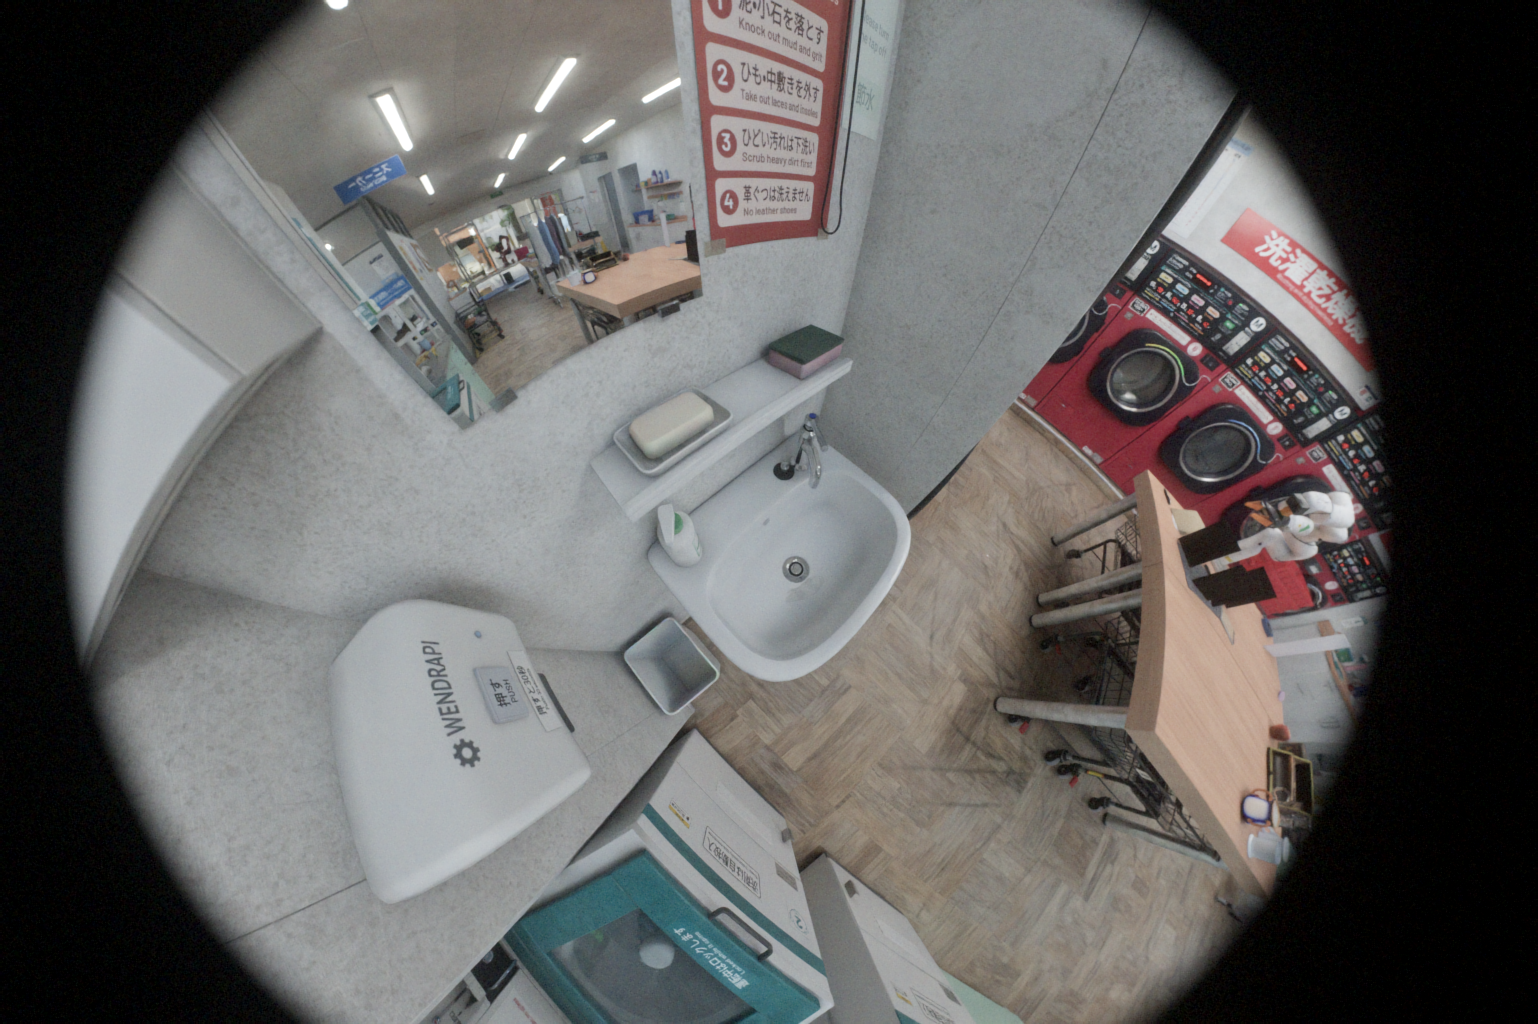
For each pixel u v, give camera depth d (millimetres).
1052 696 833
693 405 287
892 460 592
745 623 573
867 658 1098
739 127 119
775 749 940
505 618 268
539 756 164
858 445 653
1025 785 651
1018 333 233
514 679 211
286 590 85
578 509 340
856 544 648
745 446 542
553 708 230
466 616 208
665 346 266
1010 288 205
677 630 1040
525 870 124
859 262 342
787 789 848
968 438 400
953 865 543
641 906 211
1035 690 873
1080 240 108
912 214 229
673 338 265
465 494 205
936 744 860
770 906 283
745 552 622
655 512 479
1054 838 456
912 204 218
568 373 214
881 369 465
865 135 160
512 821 101
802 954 188
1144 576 470
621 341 228
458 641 178
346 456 102
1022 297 200
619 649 864
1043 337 208
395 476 141
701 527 547
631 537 476
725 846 402
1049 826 500
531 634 433
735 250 224
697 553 482
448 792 87
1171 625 310
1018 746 760
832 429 691
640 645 854
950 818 668
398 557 173
